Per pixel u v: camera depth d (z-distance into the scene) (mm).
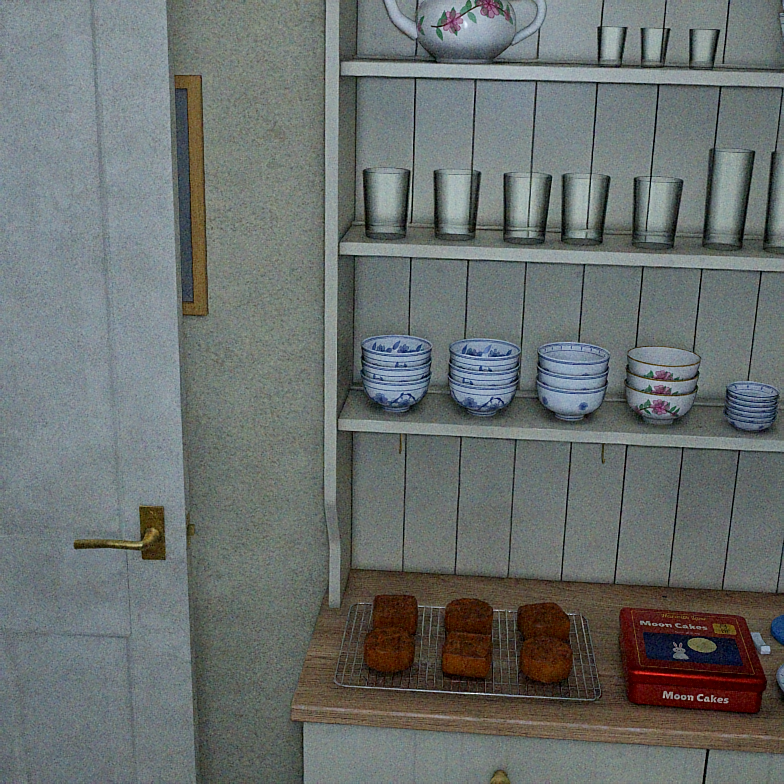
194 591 2125
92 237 1775
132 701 2025
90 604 1966
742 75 1561
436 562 2045
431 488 2003
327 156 1636
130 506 1904
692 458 1943
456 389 1769
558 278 1869
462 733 1654
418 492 2007
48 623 1982
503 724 1620
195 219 1888
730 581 2006
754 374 1889
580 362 1717
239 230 1908
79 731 2051
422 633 1814
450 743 1661
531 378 1925
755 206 1806
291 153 1861
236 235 1911
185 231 1910
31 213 1764
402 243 1679
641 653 1687
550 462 1968
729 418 1750
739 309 1858
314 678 1713
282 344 1962
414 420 1767
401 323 1916
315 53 1809
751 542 1980
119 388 1841
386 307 1910
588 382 1731
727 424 1780
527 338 1905
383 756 1678
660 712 1644
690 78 1568
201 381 1996
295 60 1815
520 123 1799
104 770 2074
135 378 1834
